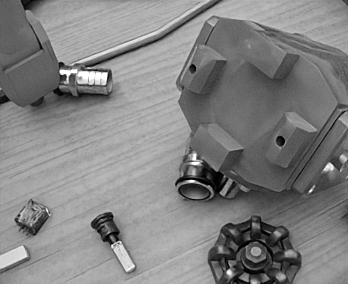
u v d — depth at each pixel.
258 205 0.625
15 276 0.586
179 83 0.583
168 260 0.589
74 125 0.718
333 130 0.462
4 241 0.614
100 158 0.681
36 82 0.644
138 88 0.753
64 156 0.686
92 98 0.746
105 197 0.644
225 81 0.532
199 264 0.583
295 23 0.821
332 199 0.623
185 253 0.593
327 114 0.458
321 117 0.463
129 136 0.700
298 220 0.609
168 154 0.679
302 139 0.457
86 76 0.714
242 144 0.526
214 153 0.517
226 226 0.579
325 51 0.547
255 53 0.472
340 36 0.798
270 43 0.460
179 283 0.571
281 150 0.464
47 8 0.882
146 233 0.611
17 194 0.654
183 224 0.616
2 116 0.736
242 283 0.560
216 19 0.547
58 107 0.740
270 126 0.501
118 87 0.756
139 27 0.835
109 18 0.854
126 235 0.611
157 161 0.673
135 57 0.793
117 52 0.787
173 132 0.700
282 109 0.490
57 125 0.720
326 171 0.489
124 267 0.577
